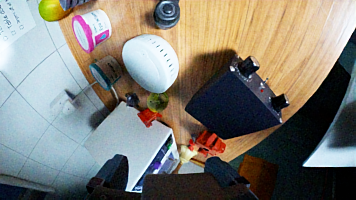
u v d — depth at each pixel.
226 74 0.101
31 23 0.101
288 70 0.096
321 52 0.058
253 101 0.104
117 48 0.228
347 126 0.080
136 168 0.273
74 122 0.377
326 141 0.134
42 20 0.130
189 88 0.205
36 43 0.146
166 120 0.364
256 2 0.071
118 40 0.206
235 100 0.116
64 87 0.300
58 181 0.292
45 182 0.217
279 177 0.557
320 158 0.167
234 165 0.664
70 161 0.374
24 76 0.139
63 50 0.249
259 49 0.102
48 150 0.258
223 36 0.114
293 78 0.097
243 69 0.100
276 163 0.629
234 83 0.103
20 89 0.132
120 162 0.085
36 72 0.179
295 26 0.063
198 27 0.120
